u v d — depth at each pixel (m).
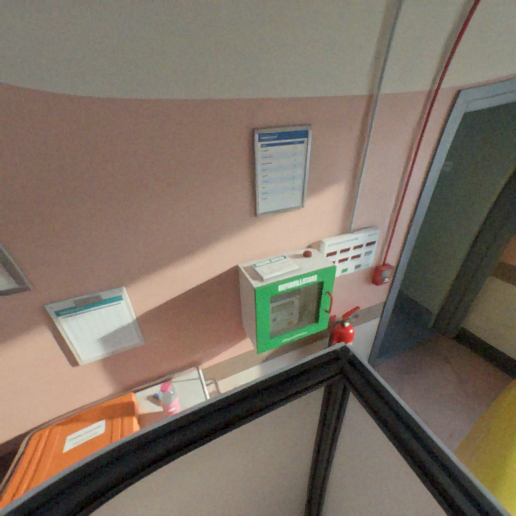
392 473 0.404
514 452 0.829
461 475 0.295
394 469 0.397
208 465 0.425
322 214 1.298
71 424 1.103
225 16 0.792
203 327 1.336
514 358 2.519
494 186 2.118
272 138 1.004
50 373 1.114
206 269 1.173
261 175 1.056
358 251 1.477
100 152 0.818
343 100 1.058
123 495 0.362
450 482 0.290
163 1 0.735
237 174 1.022
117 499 0.359
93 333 1.089
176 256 1.083
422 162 1.407
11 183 0.780
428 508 0.362
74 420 1.114
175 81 0.809
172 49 0.775
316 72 0.965
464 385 2.396
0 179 0.771
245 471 0.492
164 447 0.308
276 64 0.899
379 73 1.068
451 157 2.321
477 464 0.819
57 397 1.184
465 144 2.217
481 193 2.194
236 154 0.984
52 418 1.228
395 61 1.074
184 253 1.091
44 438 1.075
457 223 2.398
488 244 2.277
